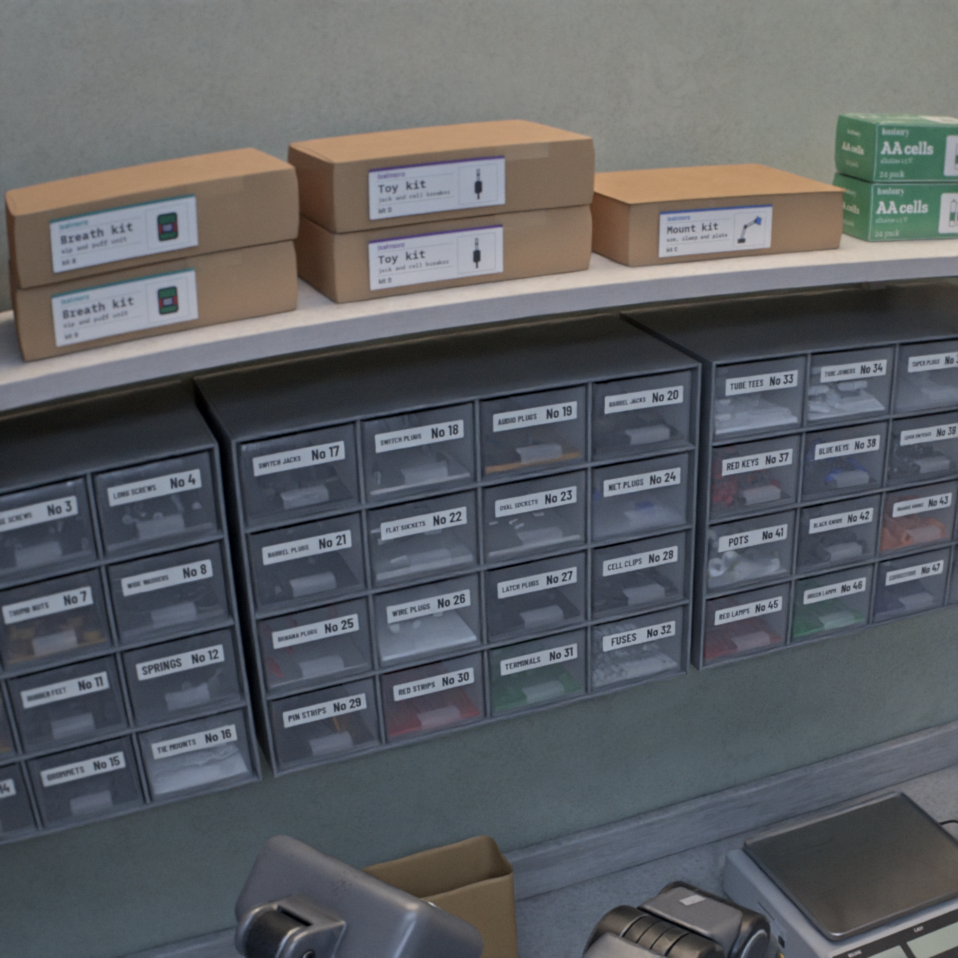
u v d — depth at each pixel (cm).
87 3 85.4
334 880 58.5
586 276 97.1
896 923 136.5
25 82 86.1
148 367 81.9
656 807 153.0
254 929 55.6
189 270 83.5
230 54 93.4
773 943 76.5
